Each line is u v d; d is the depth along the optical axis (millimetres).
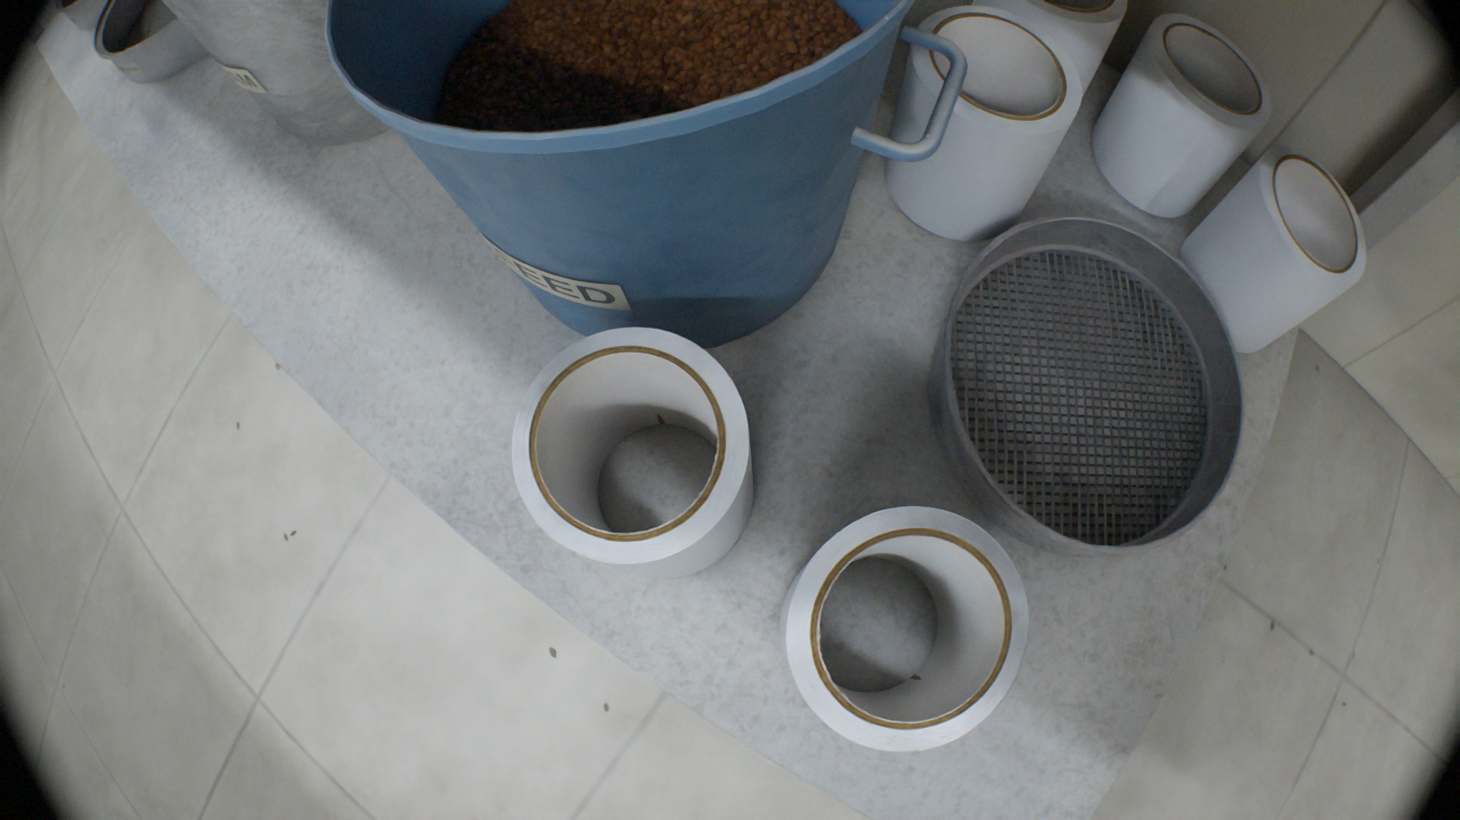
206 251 486
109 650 541
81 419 623
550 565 408
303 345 455
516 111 352
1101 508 404
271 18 345
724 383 308
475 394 439
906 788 364
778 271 372
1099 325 425
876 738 265
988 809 357
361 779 513
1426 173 302
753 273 356
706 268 329
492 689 538
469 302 457
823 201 332
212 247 487
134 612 555
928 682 340
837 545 287
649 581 404
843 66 220
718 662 390
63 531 582
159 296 662
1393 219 358
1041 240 430
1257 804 466
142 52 513
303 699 534
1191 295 401
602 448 407
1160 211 453
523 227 289
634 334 315
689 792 511
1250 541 542
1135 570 392
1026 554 399
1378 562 520
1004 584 277
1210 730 496
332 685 538
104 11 544
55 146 787
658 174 243
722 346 442
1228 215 373
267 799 503
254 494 590
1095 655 379
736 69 356
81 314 668
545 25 372
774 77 345
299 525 580
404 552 571
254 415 612
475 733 527
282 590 563
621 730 527
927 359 435
